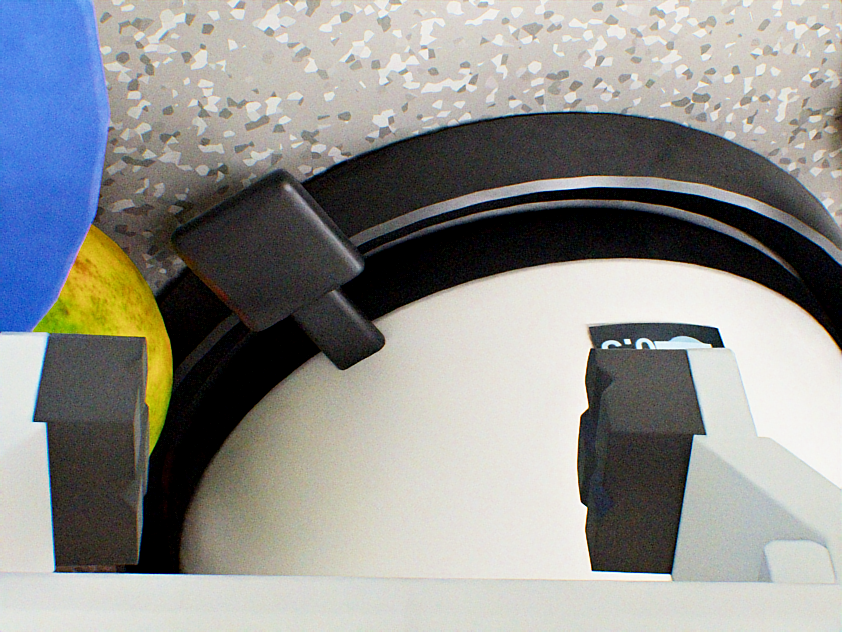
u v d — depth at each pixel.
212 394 0.435
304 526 0.398
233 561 0.414
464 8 0.403
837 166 0.459
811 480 0.197
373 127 0.420
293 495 0.403
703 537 0.205
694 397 0.208
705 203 0.428
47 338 0.209
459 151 0.418
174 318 0.431
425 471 0.388
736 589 0.171
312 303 0.394
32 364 0.205
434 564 0.377
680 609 0.168
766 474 0.197
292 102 0.410
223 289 0.385
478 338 0.401
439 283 0.411
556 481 0.379
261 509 0.409
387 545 0.384
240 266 0.382
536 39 0.413
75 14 0.275
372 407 0.400
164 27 0.390
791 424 0.402
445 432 0.391
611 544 0.210
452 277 0.412
